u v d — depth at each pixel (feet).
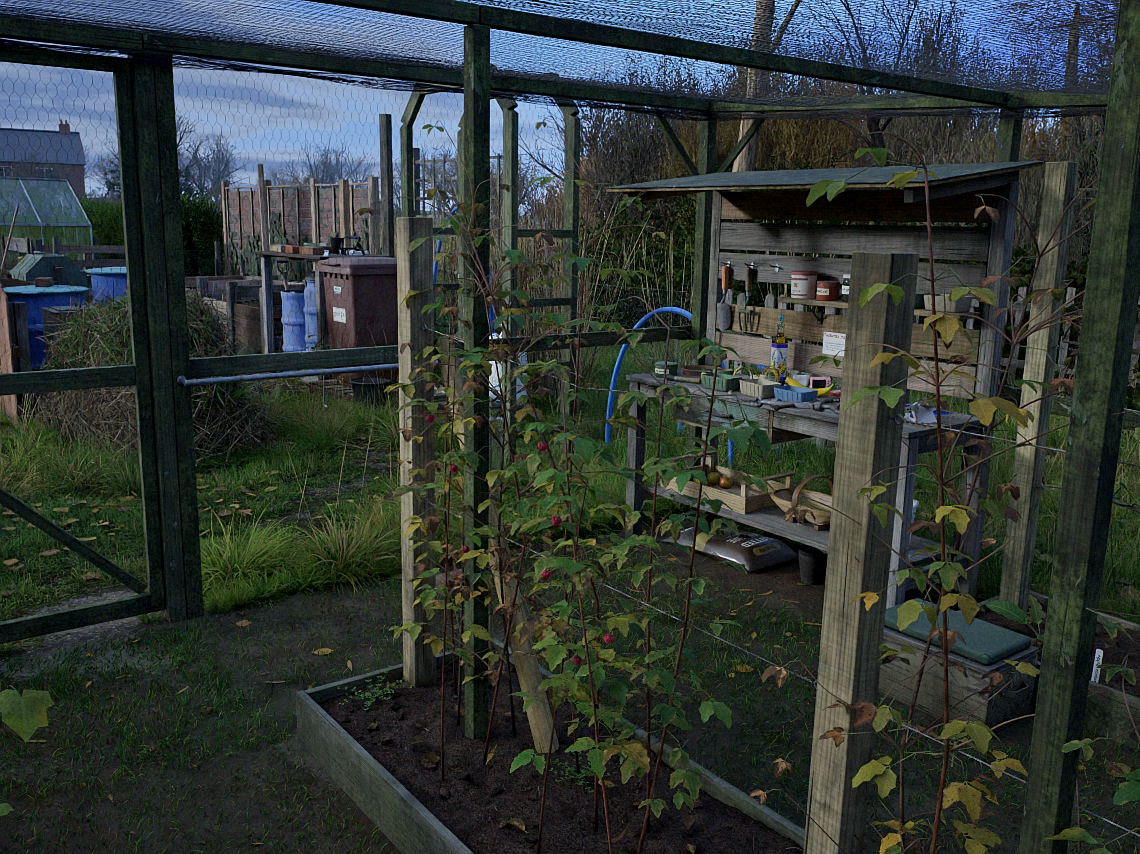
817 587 13.845
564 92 14.351
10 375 10.814
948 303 12.151
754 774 9.117
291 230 38.766
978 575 13.497
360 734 8.897
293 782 8.852
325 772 9.016
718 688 10.788
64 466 18.739
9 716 3.446
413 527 9.087
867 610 4.946
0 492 10.960
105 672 10.898
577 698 6.969
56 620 11.521
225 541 14.969
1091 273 4.164
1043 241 11.185
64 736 9.463
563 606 6.120
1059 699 4.470
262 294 31.079
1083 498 4.289
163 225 11.394
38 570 13.835
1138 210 4.035
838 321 13.985
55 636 11.790
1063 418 24.983
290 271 37.906
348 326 26.216
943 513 4.536
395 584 13.665
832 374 14.164
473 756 8.648
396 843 7.946
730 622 6.547
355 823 8.243
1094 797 8.848
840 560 5.455
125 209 11.219
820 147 65.303
